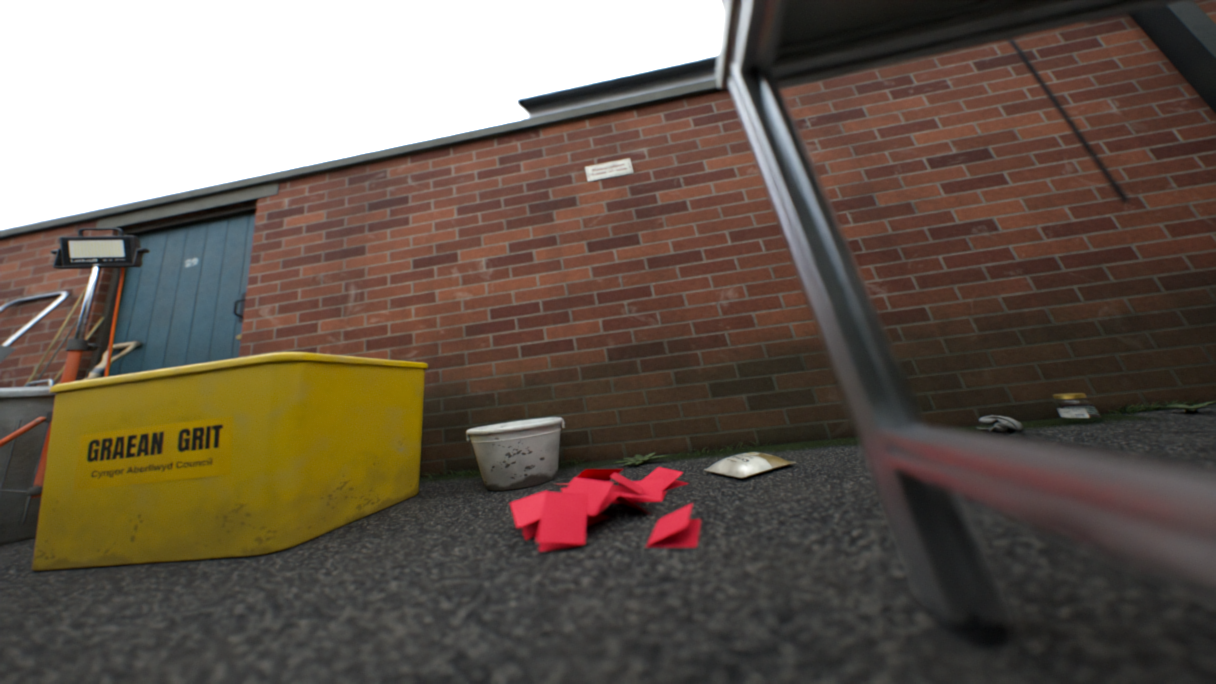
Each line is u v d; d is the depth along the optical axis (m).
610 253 1.449
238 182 1.845
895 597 0.353
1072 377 1.103
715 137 1.520
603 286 1.416
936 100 1.414
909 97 1.435
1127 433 0.838
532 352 1.387
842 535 0.495
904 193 1.334
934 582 0.297
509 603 0.422
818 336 1.245
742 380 1.244
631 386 1.296
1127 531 0.148
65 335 1.776
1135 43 1.355
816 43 0.452
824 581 0.393
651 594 0.406
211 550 0.694
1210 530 0.120
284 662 0.361
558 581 0.459
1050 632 0.289
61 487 0.775
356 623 0.417
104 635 0.455
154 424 0.775
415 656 0.348
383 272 1.591
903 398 0.334
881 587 0.371
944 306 1.211
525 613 0.398
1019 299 1.182
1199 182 1.195
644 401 1.275
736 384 1.244
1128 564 0.362
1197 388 1.050
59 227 1.998
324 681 0.328
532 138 1.666
